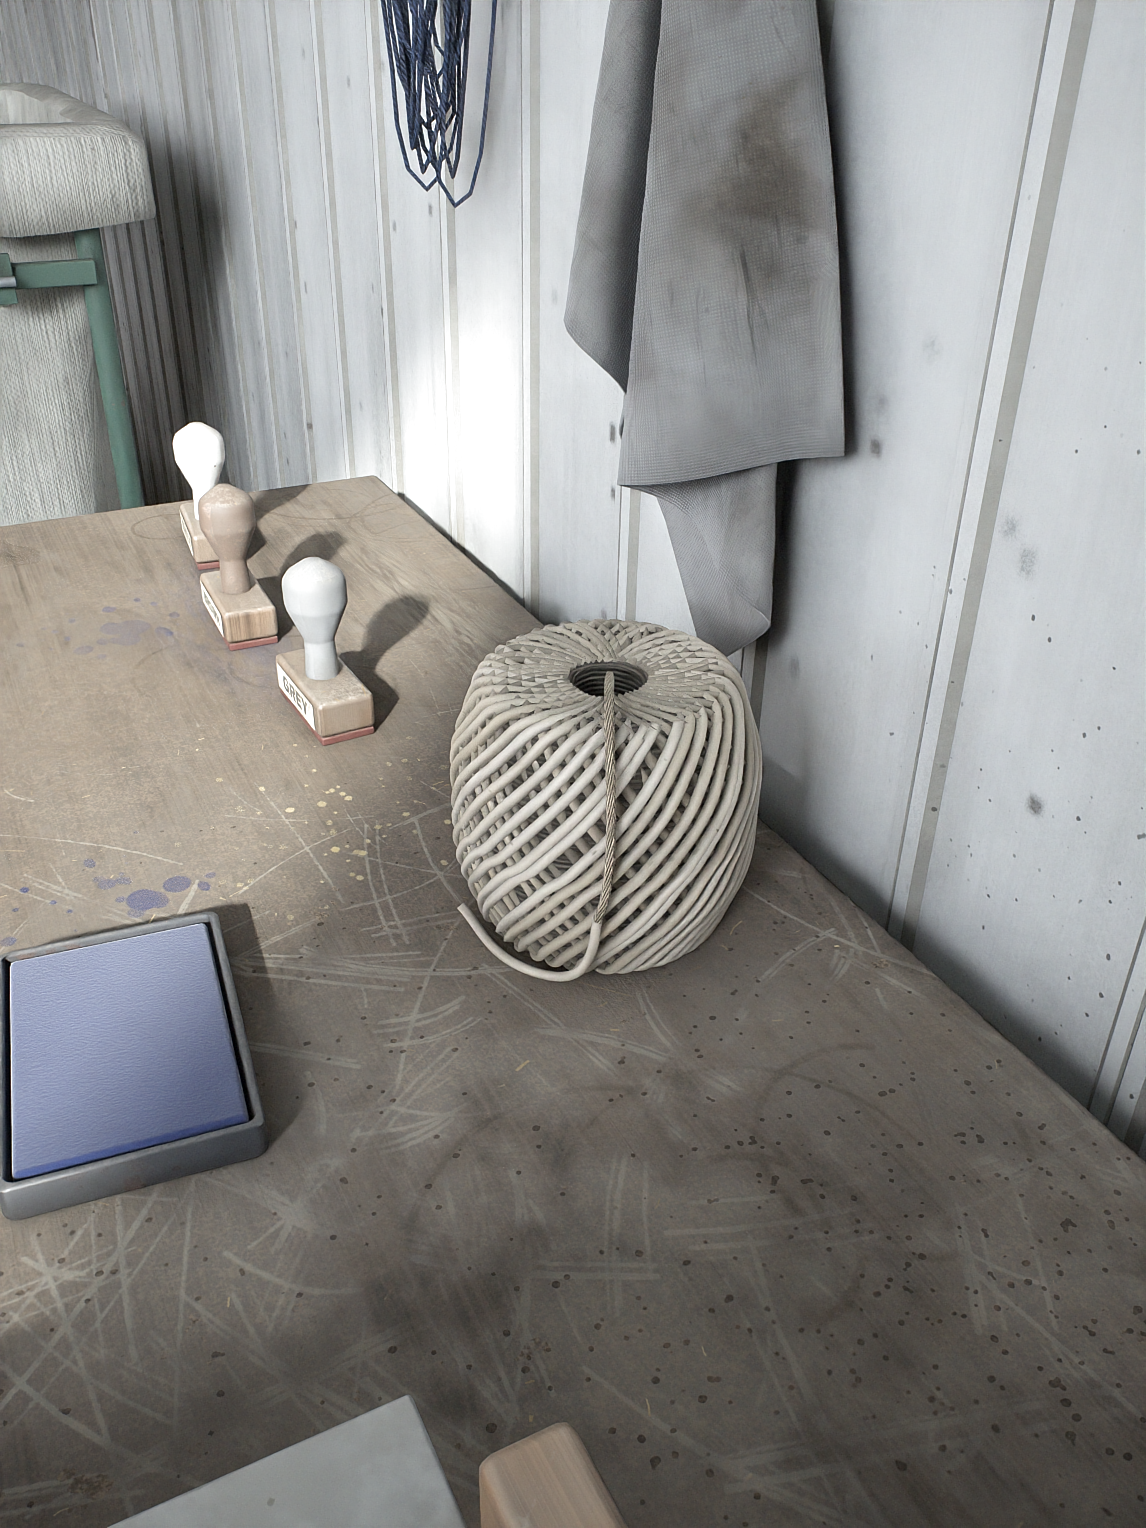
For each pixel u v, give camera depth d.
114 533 0.818
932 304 0.444
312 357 1.131
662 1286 0.351
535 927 0.449
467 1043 0.431
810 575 0.542
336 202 0.981
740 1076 0.420
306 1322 0.340
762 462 0.488
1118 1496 0.305
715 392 0.476
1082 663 0.419
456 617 0.720
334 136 0.952
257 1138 0.382
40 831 0.532
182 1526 0.215
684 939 0.459
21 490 1.221
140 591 0.742
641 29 0.450
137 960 0.443
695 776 0.424
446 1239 0.363
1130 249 0.369
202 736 0.601
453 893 0.501
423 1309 0.344
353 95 0.898
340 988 0.453
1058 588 0.421
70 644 0.681
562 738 0.415
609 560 0.705
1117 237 0.372
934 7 0.413
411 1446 0.228
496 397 0.793
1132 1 0.351
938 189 0.429
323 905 0.493
